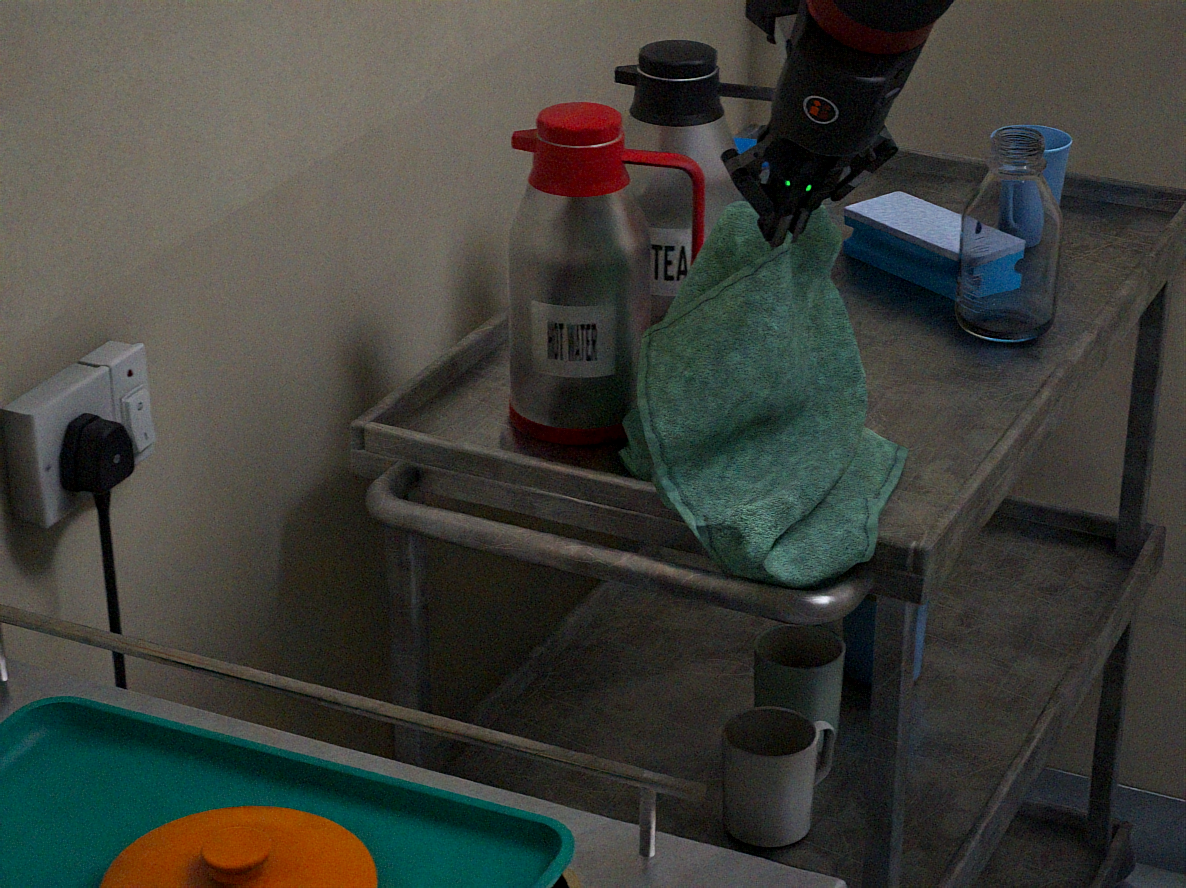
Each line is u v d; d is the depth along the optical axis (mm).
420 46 2050
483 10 2141
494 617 2402
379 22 1980
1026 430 1938
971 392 2036
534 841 1252
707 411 1767
